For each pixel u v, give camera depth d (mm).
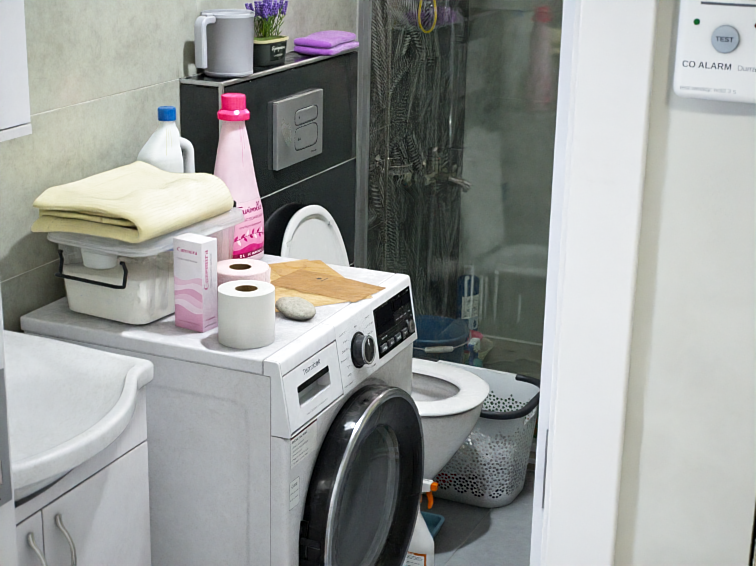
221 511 2566
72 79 2742
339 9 3824
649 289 1221
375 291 2829
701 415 1232
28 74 2613
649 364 1240
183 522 2611
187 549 2624
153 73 3007
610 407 1250
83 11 2744
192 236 2559
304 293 2809
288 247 3382
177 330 2577
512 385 3937
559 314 1261
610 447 1260
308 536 2573
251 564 2566
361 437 2641
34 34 2613
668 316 1220
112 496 2412
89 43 2777
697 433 1238
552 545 1312
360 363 2702
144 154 2890
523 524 3706
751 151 1153
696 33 1116
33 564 2222
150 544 2556
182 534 2620
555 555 1314
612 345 1233
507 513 3766
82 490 2322
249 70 3151
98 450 2148
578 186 1207
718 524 1253
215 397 2500
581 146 1196
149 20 2965
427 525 3679
